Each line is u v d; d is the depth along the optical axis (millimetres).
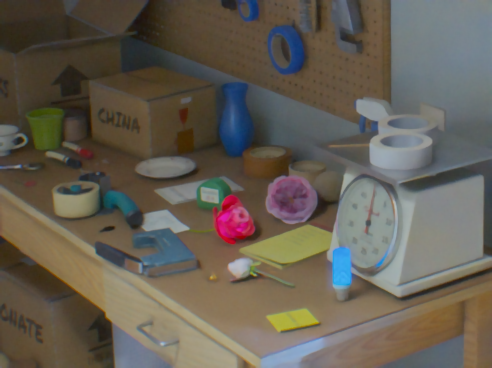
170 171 3139
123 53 3873
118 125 3279
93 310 3498
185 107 3252
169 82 3313
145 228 2805
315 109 3132
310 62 3071
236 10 3289
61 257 2941
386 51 2854
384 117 2769
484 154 2505
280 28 3069
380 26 2838
